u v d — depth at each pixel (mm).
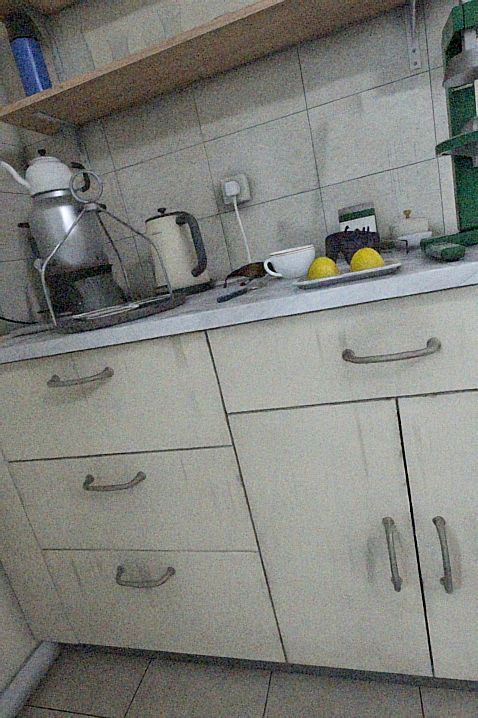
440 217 1075
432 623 767
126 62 953
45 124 1186
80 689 1049
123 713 968
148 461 828
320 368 679
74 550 963
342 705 884
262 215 1189
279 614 857
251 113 1118
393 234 1024
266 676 979
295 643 869
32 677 1073
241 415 743
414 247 910
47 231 1041
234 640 913
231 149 1158
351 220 1012
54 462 895
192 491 821
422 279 577
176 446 799
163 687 1007
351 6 920
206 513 829
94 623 1020
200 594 898
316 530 773
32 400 859
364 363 617
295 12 893
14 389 863
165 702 971
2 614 1031
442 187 1054
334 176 1111
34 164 1043
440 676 798
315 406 704
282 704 912
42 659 1109
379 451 695
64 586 1008
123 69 972
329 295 616
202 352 726
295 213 1164
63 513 934
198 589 895
